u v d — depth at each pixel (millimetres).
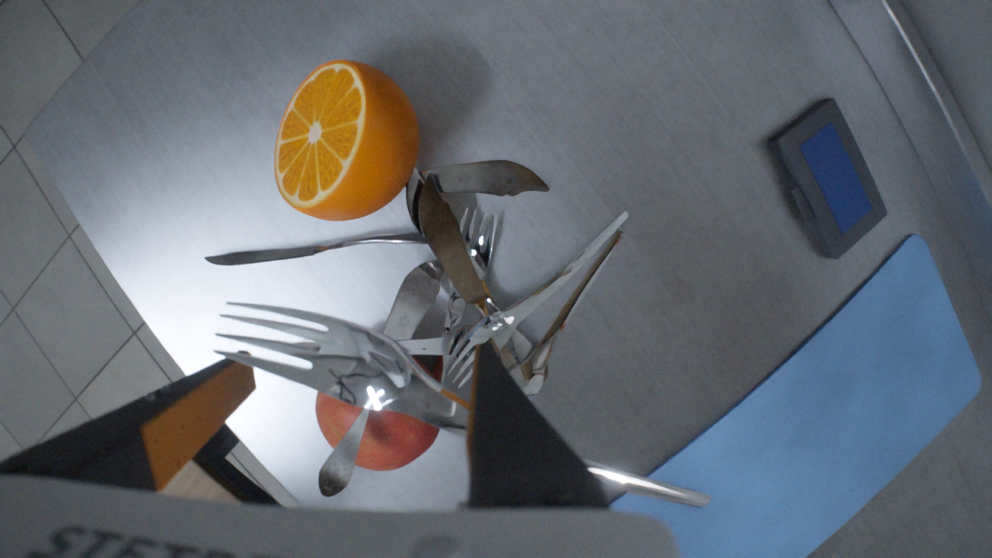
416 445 356
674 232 411
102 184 393
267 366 158
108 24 1203
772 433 433
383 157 316
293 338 414
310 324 413
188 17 378
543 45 390
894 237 417
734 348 425
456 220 385
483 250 409
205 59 383
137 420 108
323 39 385
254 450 426
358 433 324
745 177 407
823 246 411
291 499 1390
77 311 1305
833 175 391
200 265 405
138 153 391
